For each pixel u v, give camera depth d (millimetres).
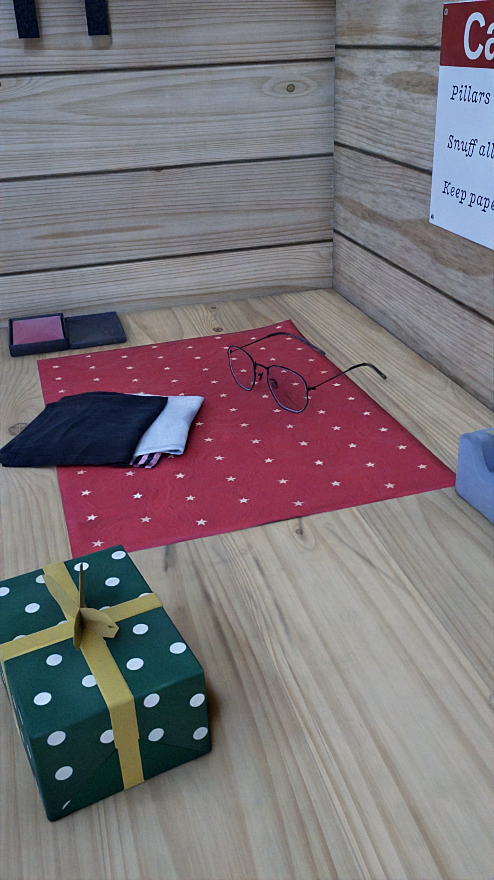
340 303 1115
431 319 894
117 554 493
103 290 1097
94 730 382
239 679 476
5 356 978
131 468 709
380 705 453
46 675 401
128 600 452
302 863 369
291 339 991
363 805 396
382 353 939
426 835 380
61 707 382
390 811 392
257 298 1150
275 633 511
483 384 805
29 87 964
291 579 560
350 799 399
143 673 400
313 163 1098
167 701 397
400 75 875
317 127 1078
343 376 881
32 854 379
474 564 568
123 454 708
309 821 389
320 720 445
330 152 1098
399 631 508
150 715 395
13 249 1042
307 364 916
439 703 453
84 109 991
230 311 1102
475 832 380
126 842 382
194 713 409
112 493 672
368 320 1046
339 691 464
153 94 1005
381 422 775
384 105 925
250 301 1139
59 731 372
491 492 603
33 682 397
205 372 906
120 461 711
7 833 389
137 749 400
